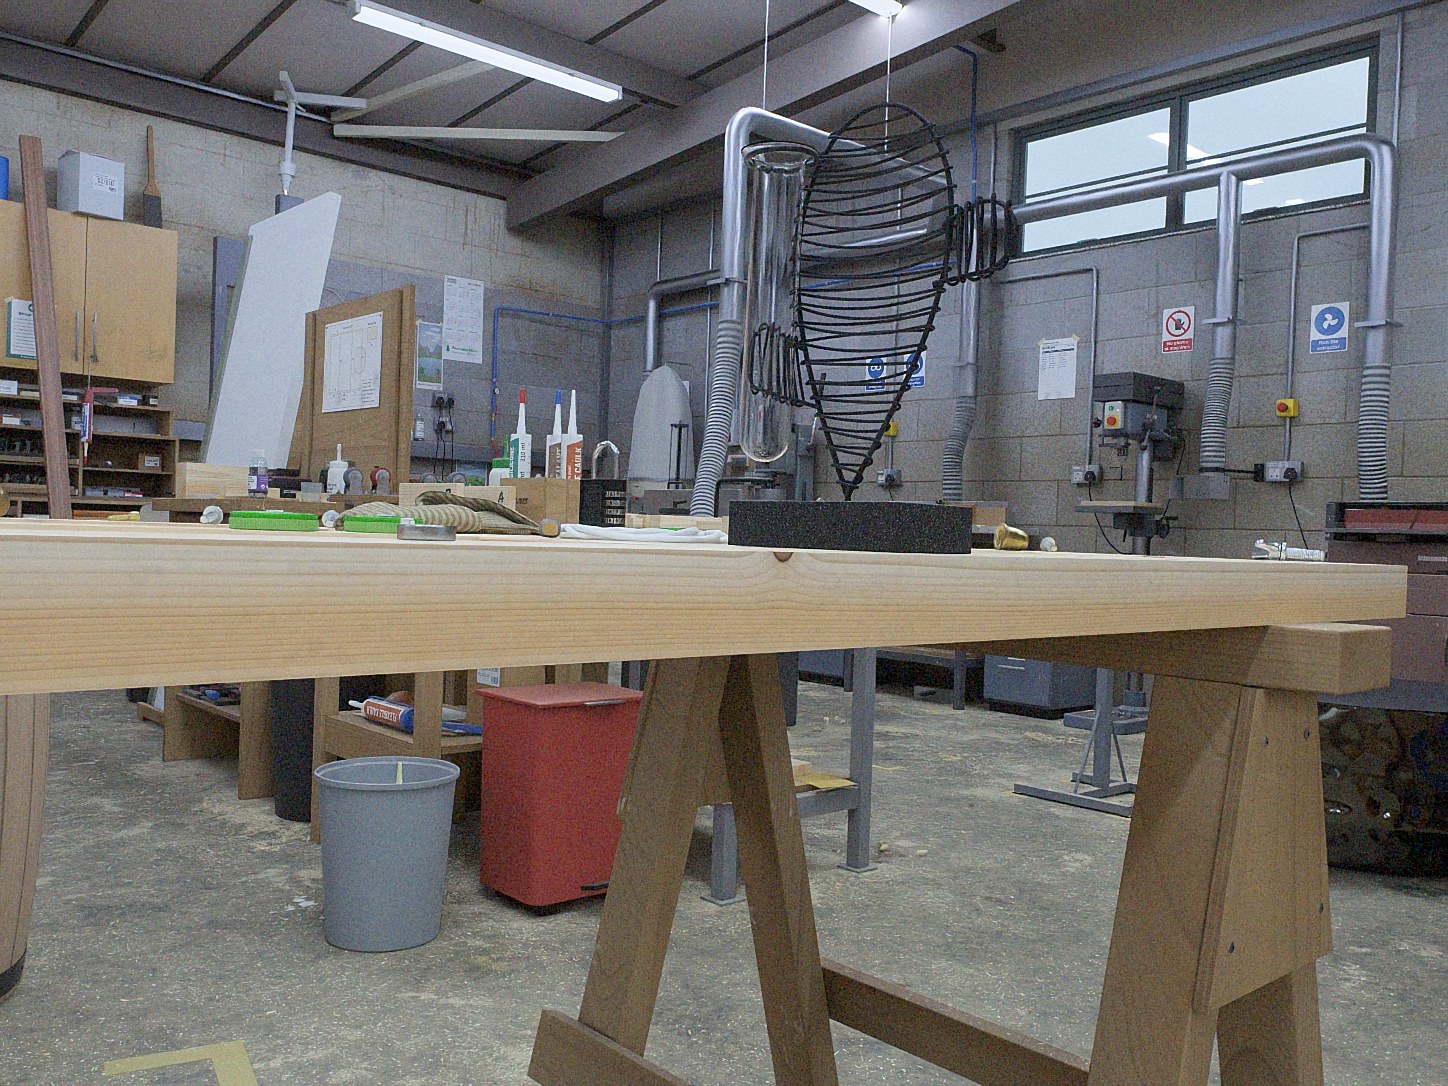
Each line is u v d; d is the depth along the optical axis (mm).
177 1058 1785
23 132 6438
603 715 2541
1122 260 5804
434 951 2270
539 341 8626
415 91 6928
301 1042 1856
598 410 8953
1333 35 5091
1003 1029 1282
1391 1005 2166
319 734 2989
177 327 6991
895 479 6779
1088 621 698
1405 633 4346
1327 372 5091
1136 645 933
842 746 4649
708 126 6758
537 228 8582
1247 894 861
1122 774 3946
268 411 4384
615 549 471
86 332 6381
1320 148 4954
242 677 376
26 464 6186
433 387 8083
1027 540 1191
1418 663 4313
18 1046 1808
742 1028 1966
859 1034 1958
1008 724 5362
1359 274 5003
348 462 3896
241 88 7151
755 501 711
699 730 1302
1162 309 5648
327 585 394
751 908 1448
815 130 5371
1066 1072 1213
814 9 6301
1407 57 4879
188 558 364
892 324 6864
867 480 6985
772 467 6974
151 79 6847
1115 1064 866
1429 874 3038
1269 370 5273
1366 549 4553
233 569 373
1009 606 646
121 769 3779
